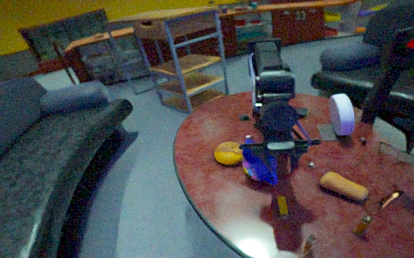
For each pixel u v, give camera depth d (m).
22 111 1.478
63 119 1.564
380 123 0.893
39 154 1.235
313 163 0.759
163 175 1.548
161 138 1.934
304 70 2.717
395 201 0.588
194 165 0.851
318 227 0.578
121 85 3.218
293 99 1.161
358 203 0.613
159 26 1.661
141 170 1.625
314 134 0.901
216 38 3.277
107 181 1.582
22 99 1.488
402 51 0.608
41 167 1.131
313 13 3.383
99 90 1.662
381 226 0.537
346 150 0.799
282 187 0.708
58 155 1.197
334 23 3.956
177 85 2.261
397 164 0.698
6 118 1.342
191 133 1.037
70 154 1.208
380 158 0.737
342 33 3.954
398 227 0.528
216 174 0.795
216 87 2.674
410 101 1.187
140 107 2.516
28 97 1.539
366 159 0.746
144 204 1.364
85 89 1.626
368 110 0.880
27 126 1.513
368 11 3.670
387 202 0.584
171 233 1.177
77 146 1.271
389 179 0.656
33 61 5.999
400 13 1.443
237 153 0.795
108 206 1.391
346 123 0.762
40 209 0.891
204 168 0.829
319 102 1.100
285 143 0.448
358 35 3.884
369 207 0.593
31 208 0.892
